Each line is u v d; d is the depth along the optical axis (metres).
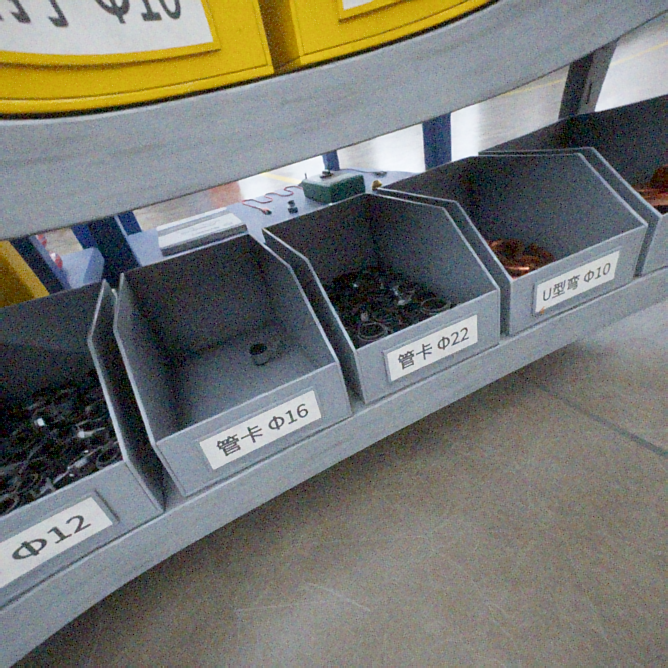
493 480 0.397
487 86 0.271
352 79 0.234
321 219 0.501
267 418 0.307
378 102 0.245
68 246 1.935
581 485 0.378
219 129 0.216
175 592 0.377
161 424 0.319
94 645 0.366
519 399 0.479
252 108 0.219
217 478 0.315
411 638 0.309
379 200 0.487
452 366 0.375
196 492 0.315
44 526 0.268
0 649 0.293
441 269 0.421
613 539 0.341
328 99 0.233
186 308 0.477
